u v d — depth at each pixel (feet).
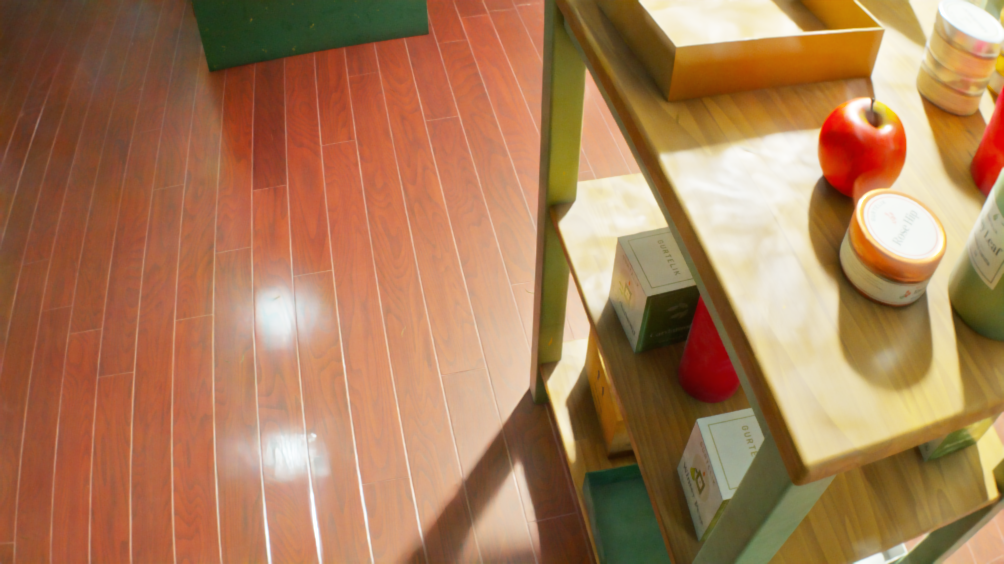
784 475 1.434
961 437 2.323
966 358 1.372
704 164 1.744
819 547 2.244
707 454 2.158
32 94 6.607
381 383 4.497
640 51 1.984
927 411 1.301
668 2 2.203
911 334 1.419
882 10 2.250
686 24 2.123
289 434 4.280
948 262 1.540
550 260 3.503
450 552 3.824
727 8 2.190
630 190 3.300
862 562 3.255
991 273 1.317
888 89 1.955
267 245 5.211
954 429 1.329
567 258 3.097
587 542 3.839
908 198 1.484
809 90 1.937
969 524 2.485
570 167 3.115
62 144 6.053
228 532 3.881
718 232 1.607
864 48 1.906
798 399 1.338
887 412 1.307
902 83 1.977
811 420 1.308
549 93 2.847
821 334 1.429
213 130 6.043
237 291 4.957
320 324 4.777
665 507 2.378
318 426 4.314
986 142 1.636
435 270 5.038
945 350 1.388
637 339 2.704
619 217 3.199
